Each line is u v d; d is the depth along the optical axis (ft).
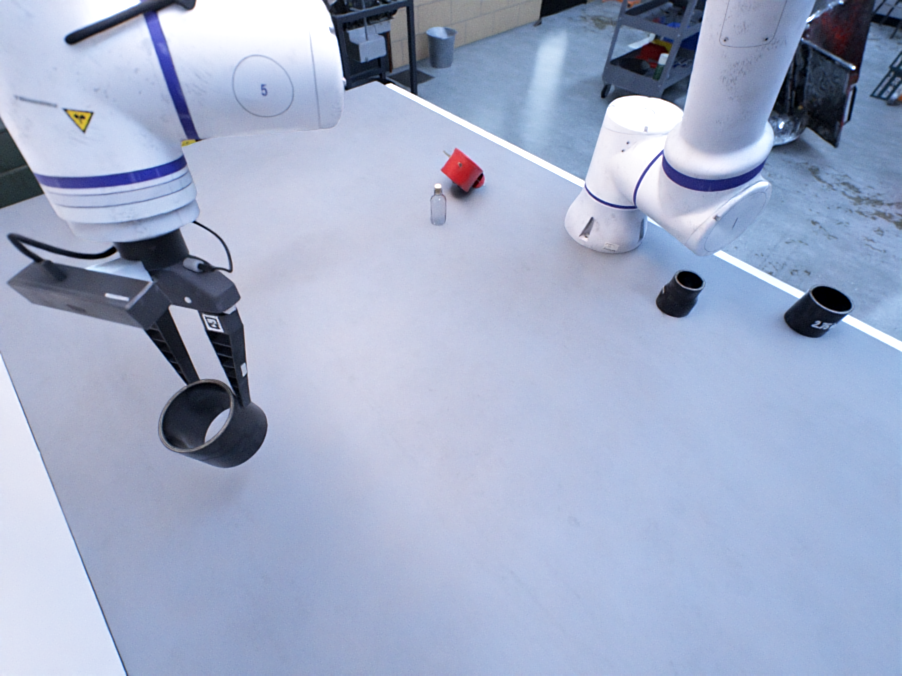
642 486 2.163
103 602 1.802
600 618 1.809
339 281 3.018
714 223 2.353
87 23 0.843
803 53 9.187
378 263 3.143
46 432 2.266
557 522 2.046
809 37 9.221
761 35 1.632
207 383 1.570
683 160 2.219
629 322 2.844
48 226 3.314
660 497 2.131
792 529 2.052
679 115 2.709
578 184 3.871
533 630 1.778
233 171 3.851
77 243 3.200
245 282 2.990
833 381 2.589
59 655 1.433
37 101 0.859
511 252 3.254
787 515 2.092
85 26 0.829
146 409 2.364
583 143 9.829
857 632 1.800
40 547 1.714
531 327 2.797
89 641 1.602
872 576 1.934
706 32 1.764
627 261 3.222
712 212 2.332
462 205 3.614
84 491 2.083
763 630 1.797
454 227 3.427
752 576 1.922
